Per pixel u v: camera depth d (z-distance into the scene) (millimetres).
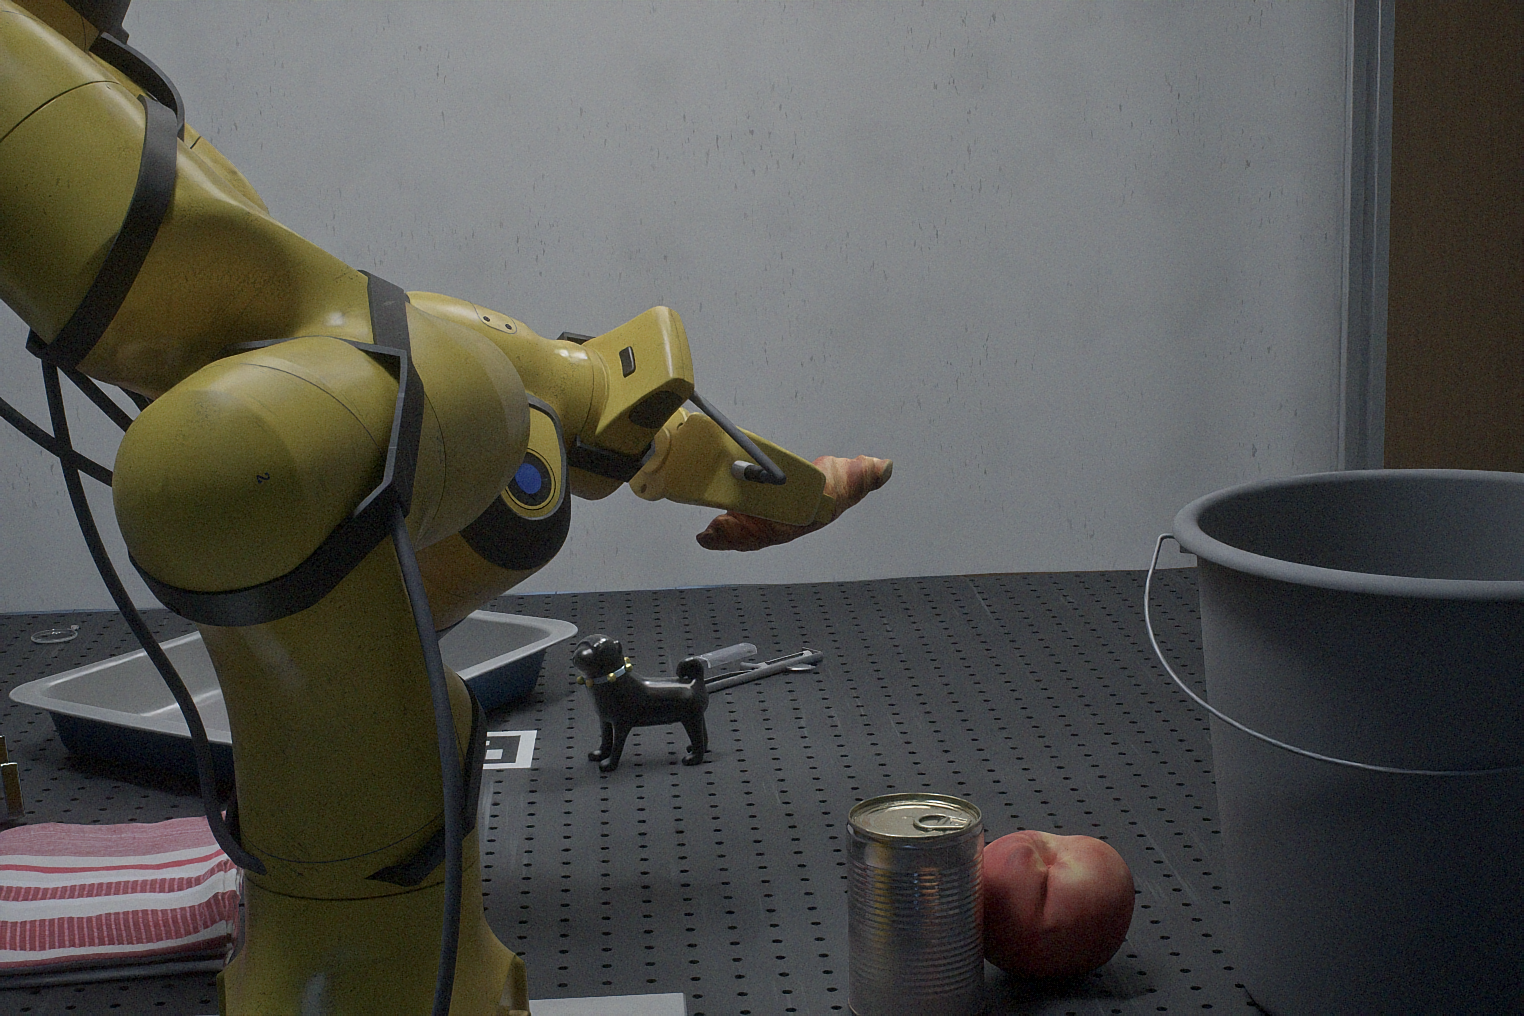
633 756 1774
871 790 1685
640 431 1453
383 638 1043
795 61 2195
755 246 2228
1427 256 3586
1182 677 1945
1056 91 2221
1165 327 2268
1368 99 2204
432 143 2187
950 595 2231
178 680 1112
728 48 2192
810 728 1833
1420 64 3525
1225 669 1249
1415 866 1186
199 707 1922
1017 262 2253
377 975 1074
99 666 1865
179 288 1072
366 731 1059
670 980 1363
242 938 1439
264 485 970
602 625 2153
